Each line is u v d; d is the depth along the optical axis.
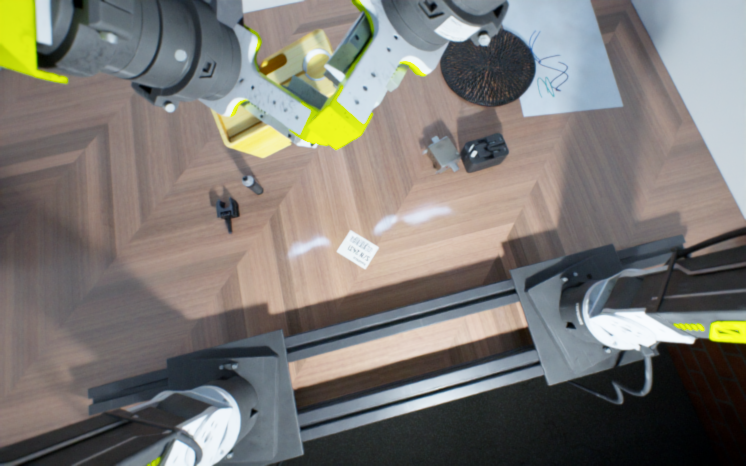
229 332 0.535
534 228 0.575
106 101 0.634
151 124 0.622
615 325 0.372
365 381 0.518
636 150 0.608
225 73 0.200
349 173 0.599
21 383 0.518
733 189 0.584
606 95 0.635
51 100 0.635
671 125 0.620
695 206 0.583
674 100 0.632
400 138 0.615
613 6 0.684
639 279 0.357
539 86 0.640
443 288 0.551
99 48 0.136
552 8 0.682
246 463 0.451
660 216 0.579
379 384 0.517
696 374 1.281
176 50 0.166
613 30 0.670
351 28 0.185
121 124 0.622
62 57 0.131
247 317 0.541
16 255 0.565
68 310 0.544
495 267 0.559
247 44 0.205
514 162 0.603
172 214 0.581
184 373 0.464
